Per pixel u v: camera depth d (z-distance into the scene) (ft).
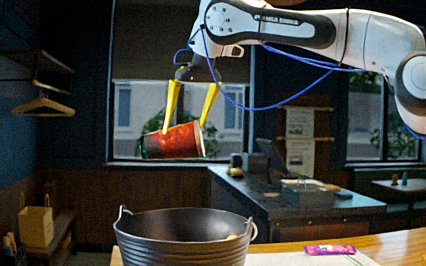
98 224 12.467
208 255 2.727
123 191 12.566
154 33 12.753
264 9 2.322
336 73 13.616
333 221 5.734
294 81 13.363
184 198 12.901
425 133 2.189
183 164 13.044
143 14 12.671
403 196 13.798
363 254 4.595
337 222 5.747
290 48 13.295
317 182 8.046
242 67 13.273
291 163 13.141
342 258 4.459
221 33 2.455
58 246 10.894
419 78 1.785
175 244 2.667
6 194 8.379
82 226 12.380
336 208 5.667
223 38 2.470
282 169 7.373
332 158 13.716
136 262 2.816
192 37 2.896
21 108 8.275
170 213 3.707
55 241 8.783
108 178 12.470
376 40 2.131
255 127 13.201
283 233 5.625
